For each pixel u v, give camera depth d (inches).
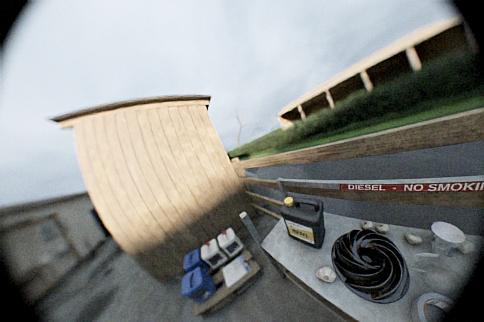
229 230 39.19
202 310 12.34
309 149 17.03
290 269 9.56
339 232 10.49
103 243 64.38
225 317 11.58
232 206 53.91
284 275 19.60
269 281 20.25
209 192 48.43
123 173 27.76
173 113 44.07
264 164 31.21
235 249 33.66
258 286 19.68
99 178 21.03
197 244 38.69
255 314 11.42
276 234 17.60
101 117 23.00
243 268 25.25
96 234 64.75
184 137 46.03
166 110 42.15
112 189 23.79
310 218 10.33
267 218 53.59
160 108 40.41
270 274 22.59
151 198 33.00
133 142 31.87
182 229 37.09
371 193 8.91
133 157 31.30
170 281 25.28
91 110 19.41
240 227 55.34
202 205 45.15
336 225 11.92
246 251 33.29
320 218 9.76
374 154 7.82
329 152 13.84
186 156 45.29
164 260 27.99
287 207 14.78
